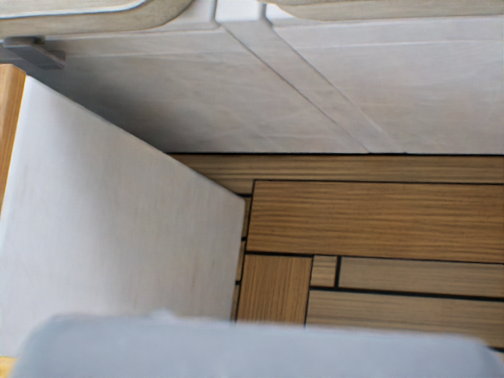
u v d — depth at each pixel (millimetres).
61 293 959
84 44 966
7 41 965
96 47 969
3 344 891
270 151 1233
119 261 1039
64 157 959
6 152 890
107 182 1019
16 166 902
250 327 74
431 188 1187
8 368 455
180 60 974
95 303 1005
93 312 1003
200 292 1179
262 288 1241
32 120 919
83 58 1003
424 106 1010
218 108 1100
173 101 1096
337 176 1237
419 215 1185
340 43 883
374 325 1175
